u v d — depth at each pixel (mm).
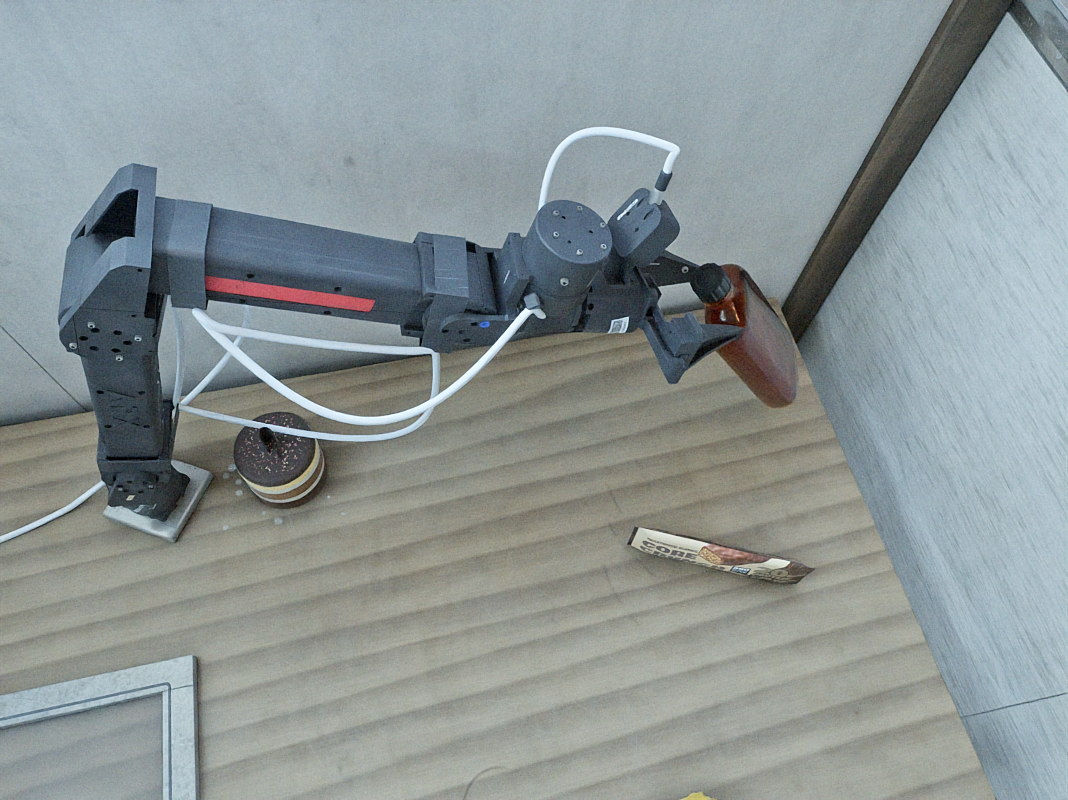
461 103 678
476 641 832
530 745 788
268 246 554
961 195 803
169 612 835
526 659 825
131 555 862
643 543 853
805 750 795
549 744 789
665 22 652
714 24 664
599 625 844
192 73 600
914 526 983
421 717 796
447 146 717
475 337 639
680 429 956
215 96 621
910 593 1018
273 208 738
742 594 865
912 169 869
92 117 615
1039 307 730
